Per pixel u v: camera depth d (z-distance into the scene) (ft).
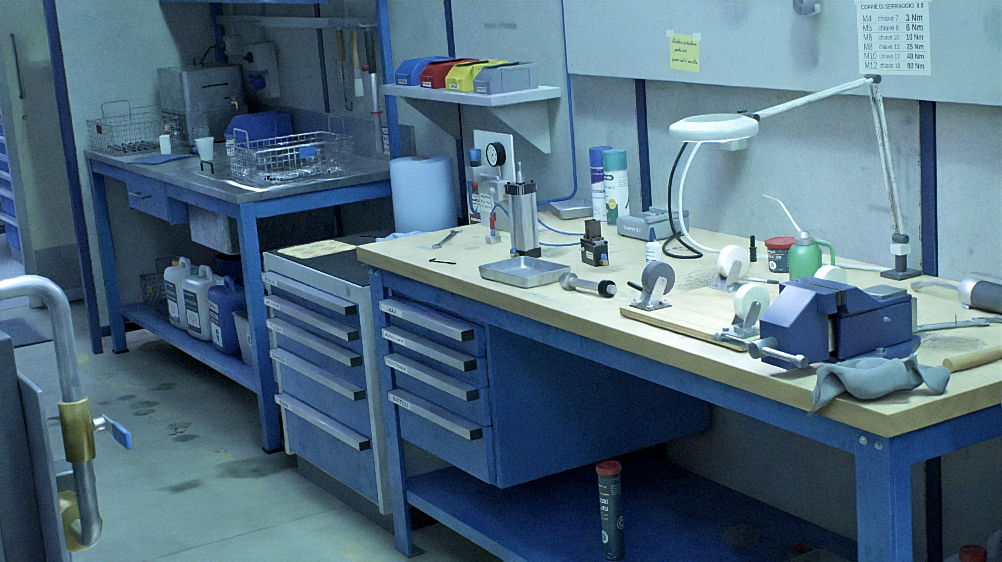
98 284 22.078
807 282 9.082
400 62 17.643
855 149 11.472
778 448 12.916
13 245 29.345
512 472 12.470
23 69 24.697
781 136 12.167
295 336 15.360
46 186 25.169
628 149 14.021
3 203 29.437
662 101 13.442
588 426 12.787
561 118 14.903
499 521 13.067
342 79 18.675
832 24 11.222
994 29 9.943
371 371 14.222
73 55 21.399
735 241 12.668
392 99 17.617
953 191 10.707
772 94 12.169
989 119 10.314
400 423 13.742
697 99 13.009
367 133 18.578
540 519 13.039
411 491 13.932
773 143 12.265
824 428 8.740
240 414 18.846
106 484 16.733
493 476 12.465
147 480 16.756
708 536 12.407
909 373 8.424
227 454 17.402
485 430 12.359
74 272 25.617
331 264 15.090
